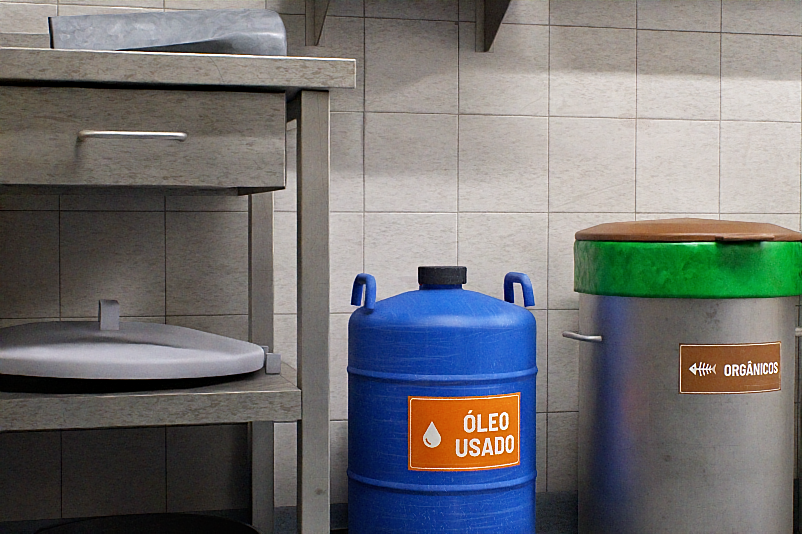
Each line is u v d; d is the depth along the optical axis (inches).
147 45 82.21
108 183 66.72
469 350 78.15
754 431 80.93
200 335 76.12
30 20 87.09
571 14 96.94
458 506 78.34
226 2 90.39
